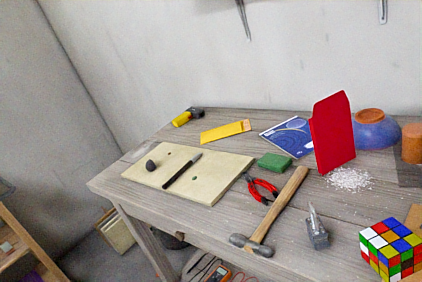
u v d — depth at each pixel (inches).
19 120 78.77
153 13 55.09
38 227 85.27
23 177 81.06
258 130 46.25
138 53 64.63
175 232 38.24
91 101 91.55
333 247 25.74
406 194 27.93
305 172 33.79
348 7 35.18
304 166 34.28
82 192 93.03
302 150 38.08
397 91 37.17
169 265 59.48
